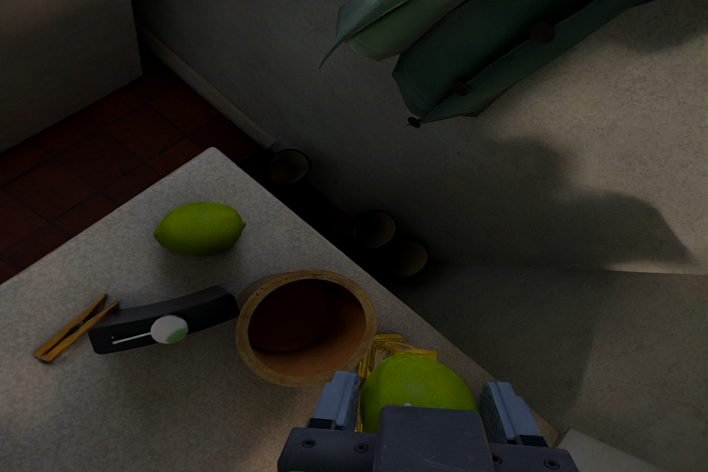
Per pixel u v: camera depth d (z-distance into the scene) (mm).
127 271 377
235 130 1319
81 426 356
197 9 900
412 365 213
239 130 1323
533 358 722
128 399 371
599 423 553
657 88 456
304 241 442
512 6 296
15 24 692
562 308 783
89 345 362
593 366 633
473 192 851
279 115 1100
